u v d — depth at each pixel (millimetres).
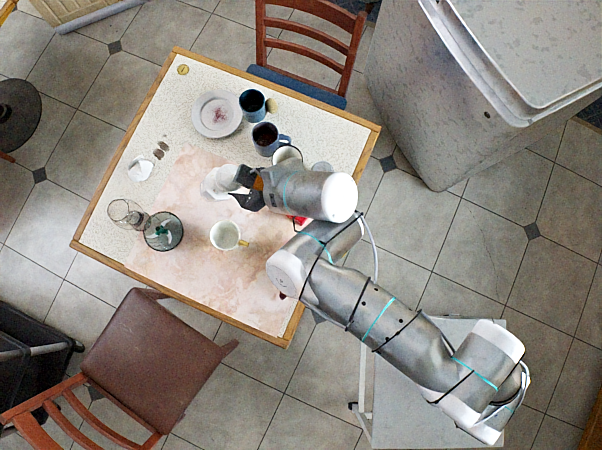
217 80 1421
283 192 897
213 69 1428
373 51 1916
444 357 744
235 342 1909
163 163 1369
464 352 745
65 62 2253
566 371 1967
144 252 1317
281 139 1291
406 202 2116
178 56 1437
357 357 1984
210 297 1294
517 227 2095
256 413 1937
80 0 2081
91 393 1945
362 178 2136
